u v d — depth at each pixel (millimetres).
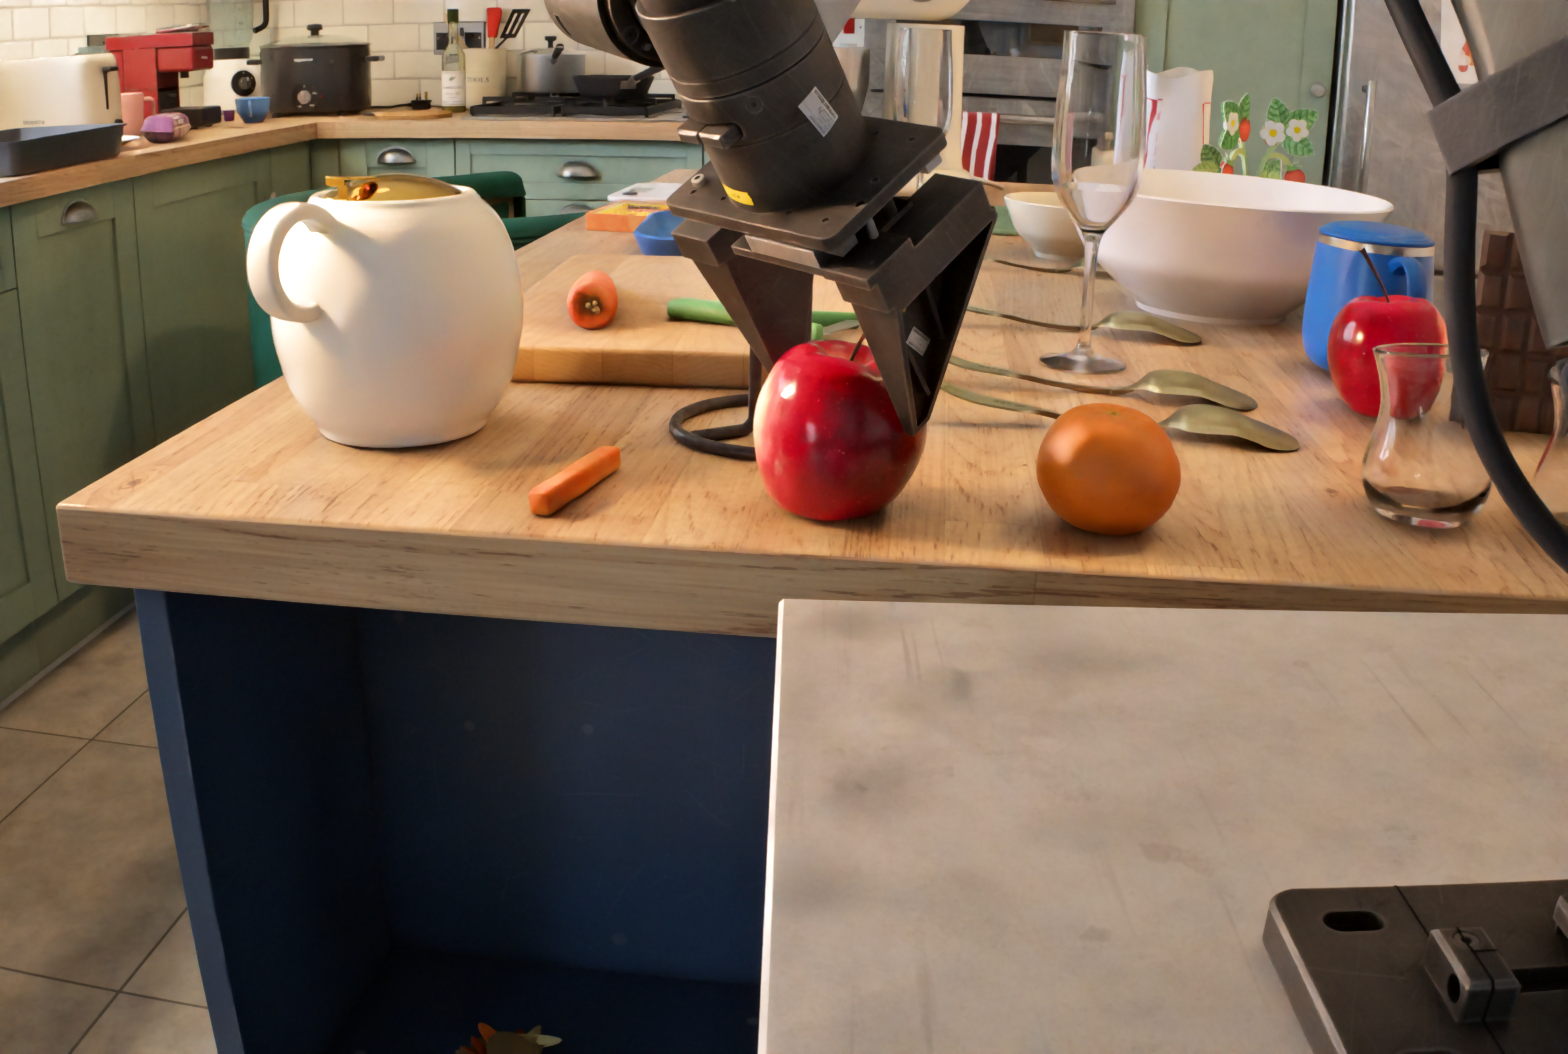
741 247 566
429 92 3791
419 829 936
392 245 660
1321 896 293
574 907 943
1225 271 1020
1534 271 251
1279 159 1261
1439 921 283
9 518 2224
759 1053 262
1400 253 873
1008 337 1000
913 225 539
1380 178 2952
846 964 287
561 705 892
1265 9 2950
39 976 1631
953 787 357
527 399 803
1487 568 582
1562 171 241
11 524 2231
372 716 911
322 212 652
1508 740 382
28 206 2195
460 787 921
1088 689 412
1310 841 333
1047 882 317
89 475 2469
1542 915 283
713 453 708
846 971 285
